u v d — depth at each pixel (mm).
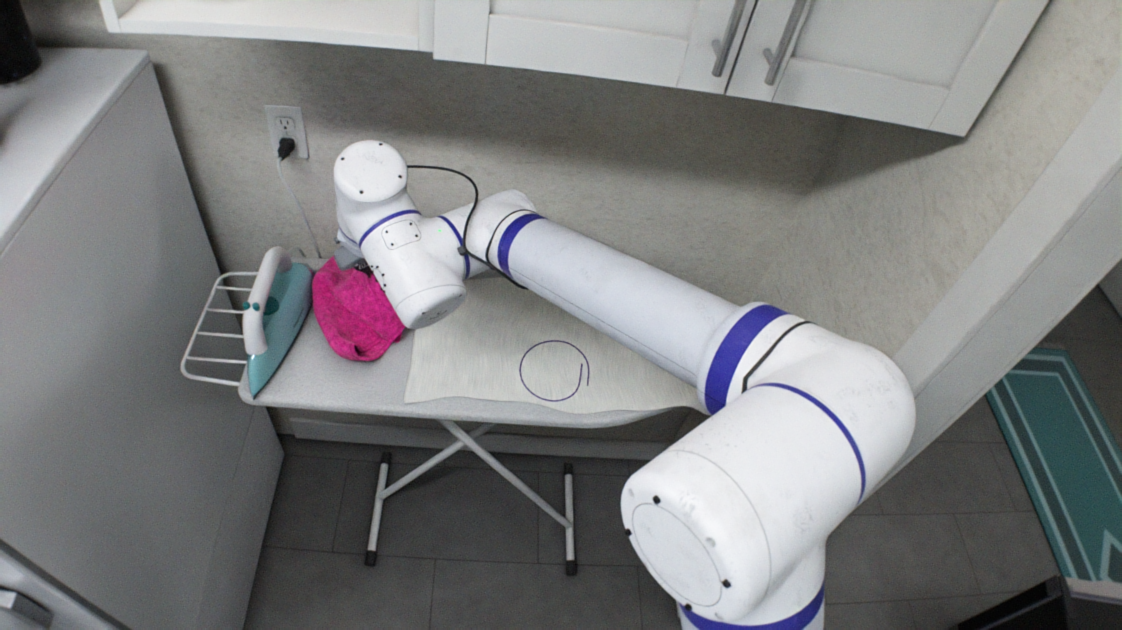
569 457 2093
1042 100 687
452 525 1887
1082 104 628
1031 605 1543
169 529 1164
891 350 971
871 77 736
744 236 1375
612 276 732
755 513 428
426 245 860
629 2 677
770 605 469
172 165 1090
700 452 465
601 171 1239
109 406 940
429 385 1164
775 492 439
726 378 592
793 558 443
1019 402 2526
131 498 1016
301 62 1044
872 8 677
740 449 460
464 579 1788
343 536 1814
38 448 760
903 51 717
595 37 701
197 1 716
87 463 880
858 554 1998
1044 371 2672
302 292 1193
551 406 1173
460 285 869
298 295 1180
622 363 1261
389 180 842
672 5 680
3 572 728
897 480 2204
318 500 1871
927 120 781
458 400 1154
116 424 963
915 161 937
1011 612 1594
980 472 2272
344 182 825
